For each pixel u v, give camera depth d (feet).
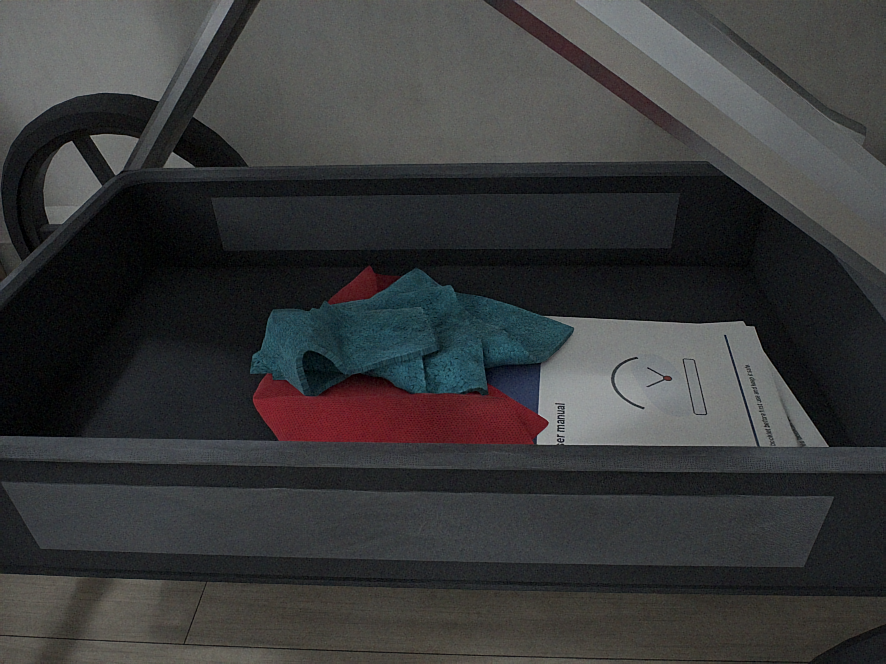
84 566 1.131
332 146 2.473
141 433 1.397
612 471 0.934
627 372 1.472
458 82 2.319
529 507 0.981
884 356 1.187
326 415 1.312
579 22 0.512
